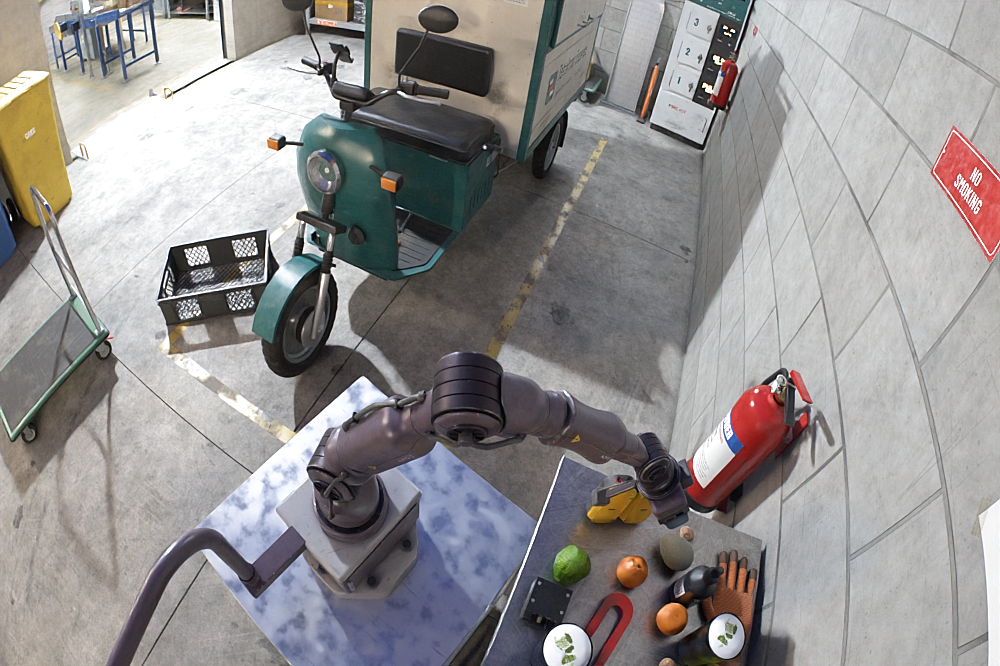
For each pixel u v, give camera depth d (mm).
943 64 562
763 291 1503
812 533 724
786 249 1382
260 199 2739
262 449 1734
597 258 2816
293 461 963
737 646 599
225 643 1234
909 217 681
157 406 1739
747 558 847
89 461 1486
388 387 2027
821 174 1210
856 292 853
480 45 2031
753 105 2438
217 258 2301
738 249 1998
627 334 2448
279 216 2653
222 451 1690
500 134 2333
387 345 2170
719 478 1055
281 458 961
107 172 2779
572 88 2883
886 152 811
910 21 695
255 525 854
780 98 1866
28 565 1101
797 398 1005
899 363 626
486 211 2949
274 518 873
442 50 2085
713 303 2165
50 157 2176
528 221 2946
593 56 4505
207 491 1569
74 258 2179
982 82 431
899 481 528
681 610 721
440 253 2178
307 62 1685
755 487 1057
